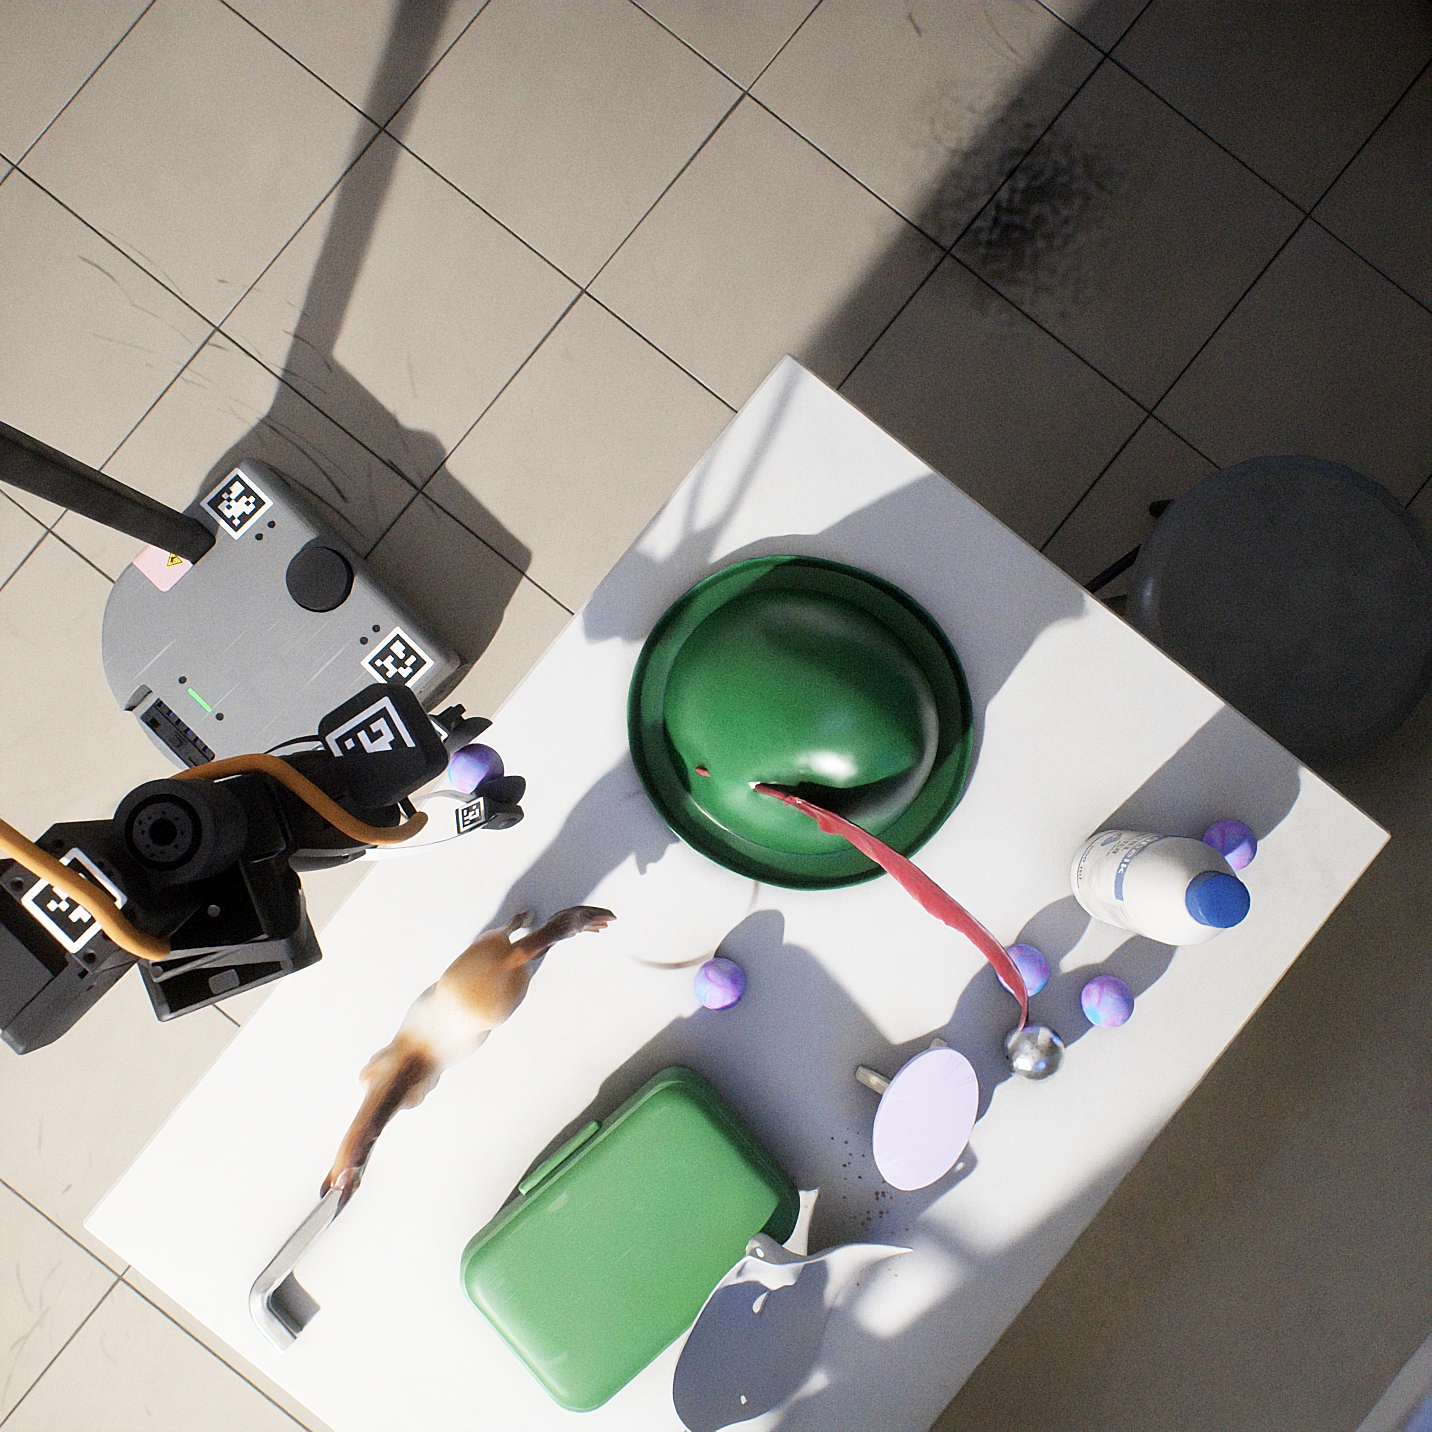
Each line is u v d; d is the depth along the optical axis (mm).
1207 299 1726
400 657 1533
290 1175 943
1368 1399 846
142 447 1701
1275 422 1722
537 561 1703
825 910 955
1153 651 964
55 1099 1672
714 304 1717
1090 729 962
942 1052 898
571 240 1717
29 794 1685
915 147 1727
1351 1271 942
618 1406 941
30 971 535
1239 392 1722
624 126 1723
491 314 1713
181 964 581
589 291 1715
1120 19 1737
